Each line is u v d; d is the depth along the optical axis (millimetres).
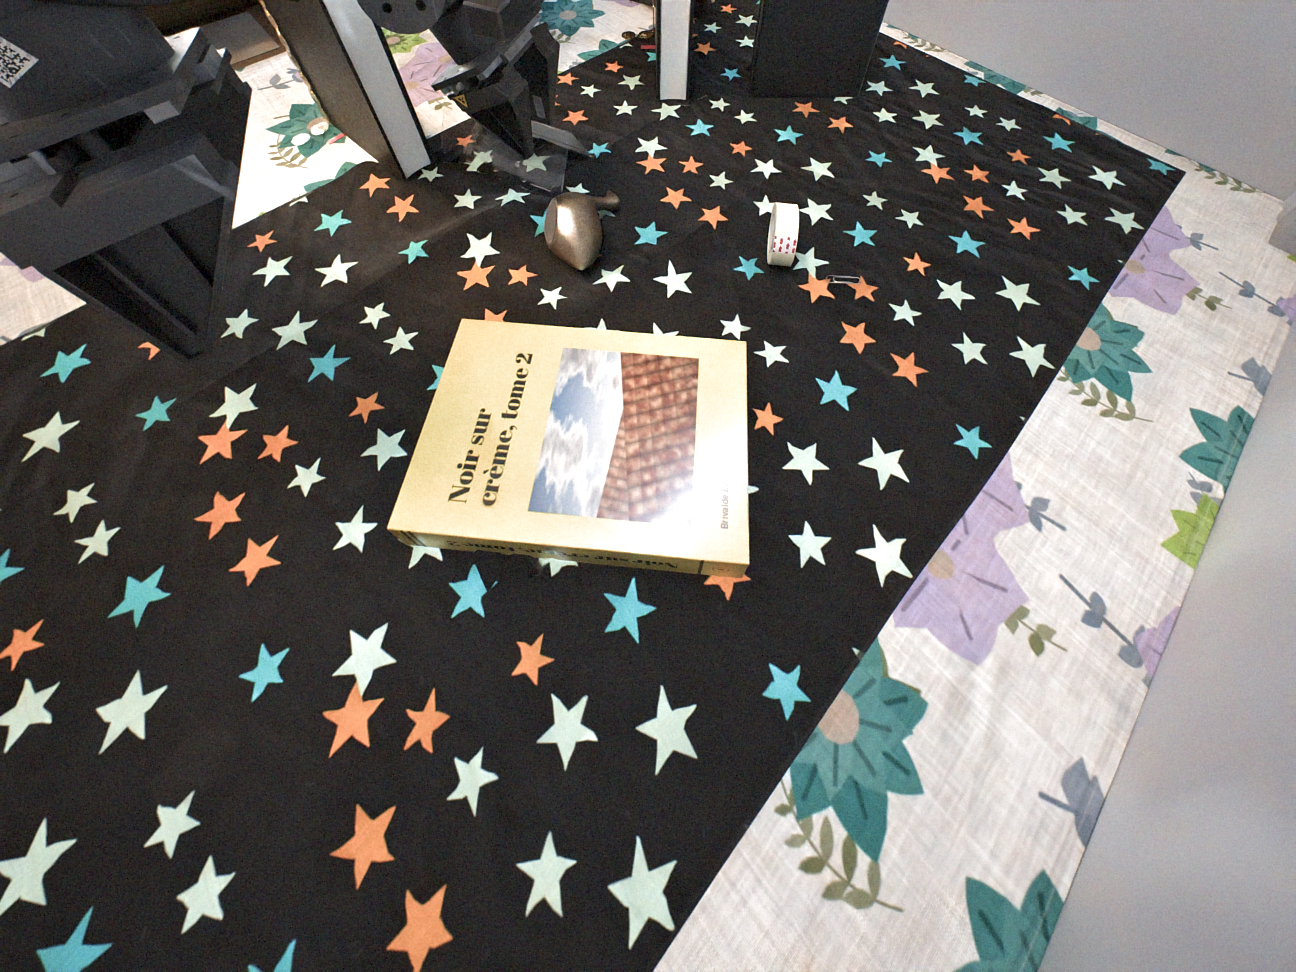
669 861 289
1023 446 427
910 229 562
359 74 504
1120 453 424
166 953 268
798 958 270
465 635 349
